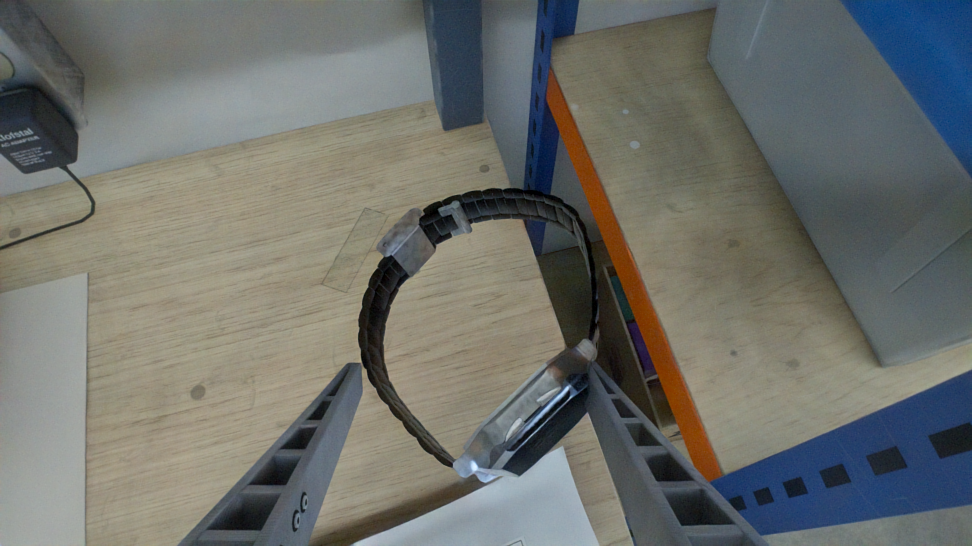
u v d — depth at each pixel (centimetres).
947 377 40.4
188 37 45.6
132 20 43.1
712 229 45.6
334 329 47.8
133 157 54.9
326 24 48.0
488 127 56.2
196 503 42.3
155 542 41.2
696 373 40.8
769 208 46.3
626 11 54.8
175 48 46.2
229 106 52.7
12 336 47.8
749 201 46.6
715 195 46.9
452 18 44.7
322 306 48.7
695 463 41.8
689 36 54.3
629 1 53.9
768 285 43.5
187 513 42.0
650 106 50.8
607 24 55.7
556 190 79.2
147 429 44.6
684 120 50.1
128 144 53.4
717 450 38.6
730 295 43.3
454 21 45.0
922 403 19.7
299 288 49.4
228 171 54.6
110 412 45.2
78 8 41.2
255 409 45.1
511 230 51.4
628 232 45.6
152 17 43.4
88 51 44.3
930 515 124.3
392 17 49.0
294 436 12.4
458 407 45.0
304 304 48.8
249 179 54.1
